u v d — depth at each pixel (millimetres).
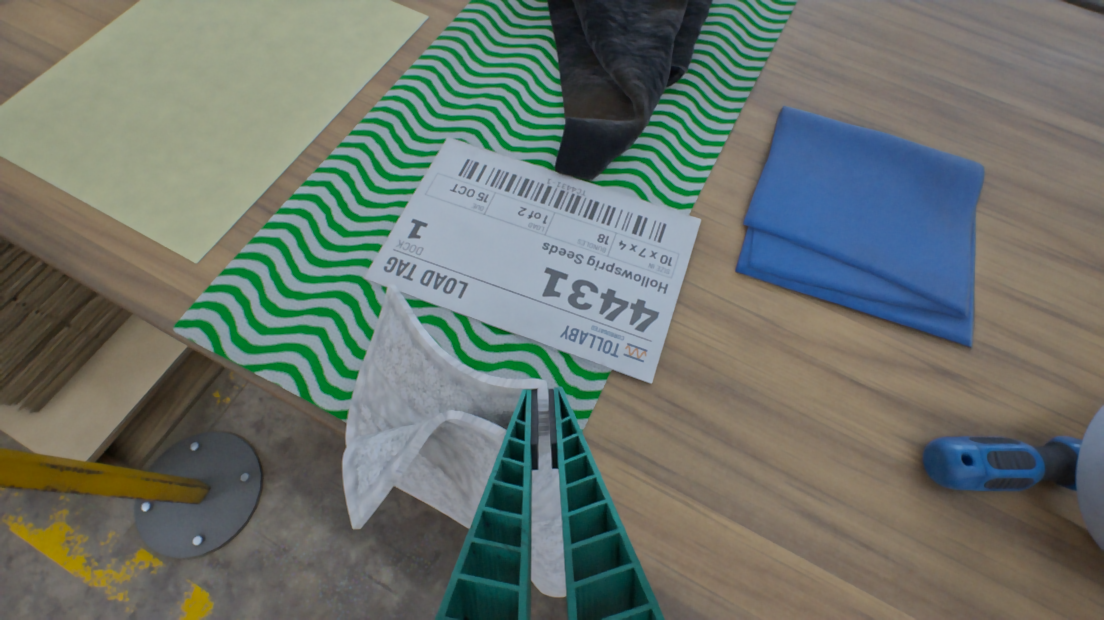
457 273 376
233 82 445
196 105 433
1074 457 314
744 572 306
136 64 449
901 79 478
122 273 369
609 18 452
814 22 506
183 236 382
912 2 524
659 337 362
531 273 379
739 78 469
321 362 347
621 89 437
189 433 1186
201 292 365
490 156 421
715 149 435
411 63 463
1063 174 439
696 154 432
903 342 370
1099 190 434
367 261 379
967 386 359
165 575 1071
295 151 417
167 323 355
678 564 306
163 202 393
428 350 240
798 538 315
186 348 1124
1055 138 456
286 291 367
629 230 397
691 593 300
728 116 450
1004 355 369
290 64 456
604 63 440
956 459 310
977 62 492
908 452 338
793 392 352
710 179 423
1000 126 459
